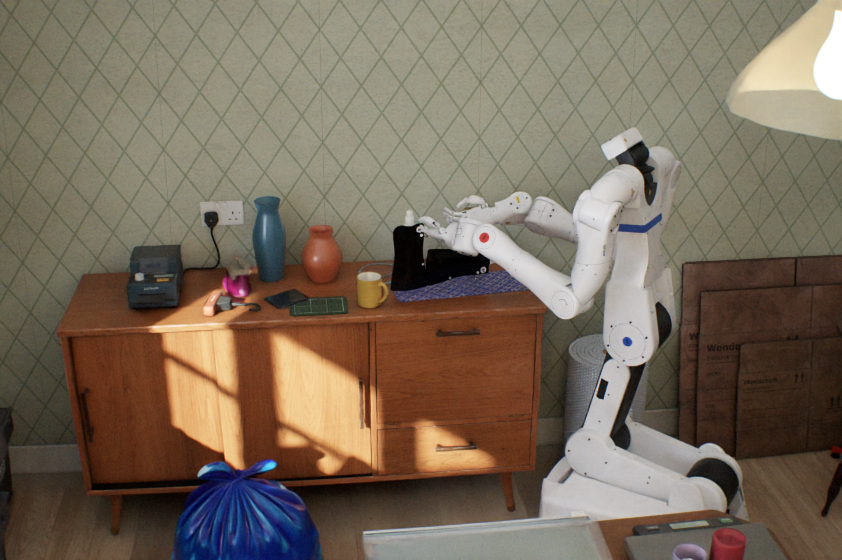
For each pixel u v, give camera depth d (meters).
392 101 3.349
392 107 3.356
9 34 3.105
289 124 3.335
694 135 3.523
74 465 3.695
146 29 3.159
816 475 3.681
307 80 3.288
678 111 3.482
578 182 3.536
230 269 3.199
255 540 2.895
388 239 3.529
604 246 2.582
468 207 3.442
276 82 3.277
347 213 3.475
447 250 3.288
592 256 2.597
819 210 3.695
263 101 3.295
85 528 3.387
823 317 3.764
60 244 3.388
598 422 3.010
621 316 2.816
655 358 3.842
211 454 3.262
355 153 3.400
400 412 3.252
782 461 3.778
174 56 3.203
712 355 3.731
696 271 3.687
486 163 3.469
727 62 3.436
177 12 3.152
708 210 3.638
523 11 3.288
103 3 3.111
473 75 3.349
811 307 3.755
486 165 3.472
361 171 3.426
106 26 3.139
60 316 3.484
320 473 3.313
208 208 3.398
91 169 3.306
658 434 3.082
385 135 3.389
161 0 3.132
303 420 3.231
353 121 3.358
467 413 3.284
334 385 3.197
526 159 3.481
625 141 2.696
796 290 3.732
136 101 3.241
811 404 3.798
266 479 3.064
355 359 3.172
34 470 3.683
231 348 3.106
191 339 3.103
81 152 3.280
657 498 2.938
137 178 3.337
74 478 3.670
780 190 3.644
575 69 3.383
